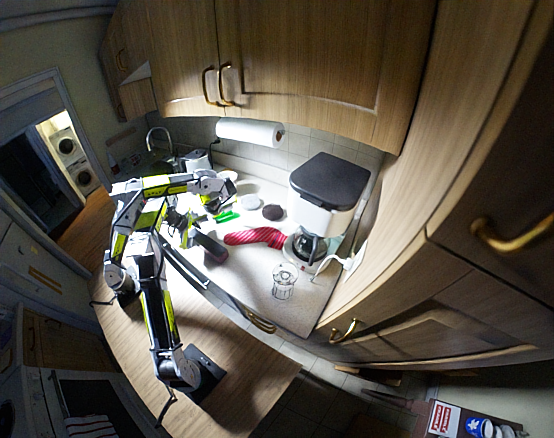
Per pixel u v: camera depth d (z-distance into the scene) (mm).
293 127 712
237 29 266
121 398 490
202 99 488
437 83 107
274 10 199
